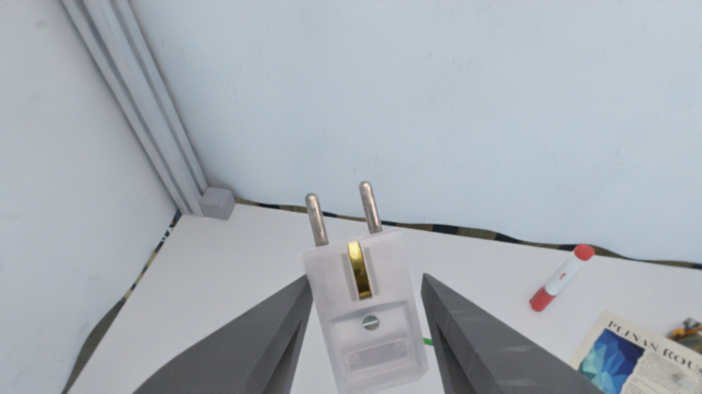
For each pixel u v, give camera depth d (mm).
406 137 437
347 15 338
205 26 377
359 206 549
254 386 73
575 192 452
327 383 405
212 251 526
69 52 357
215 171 564
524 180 463
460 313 96
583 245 370
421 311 463
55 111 350
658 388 380
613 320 448
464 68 365
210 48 396
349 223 561
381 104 407
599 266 507
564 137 400
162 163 487
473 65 363
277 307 98
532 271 502
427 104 399
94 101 395
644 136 381
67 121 364
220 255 521
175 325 450
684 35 301
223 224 560
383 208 544
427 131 427
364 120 427
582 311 462
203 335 441
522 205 493
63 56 351
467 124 417
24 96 318
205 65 414
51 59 339
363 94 401
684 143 383
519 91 376
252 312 95
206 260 515
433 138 435
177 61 420
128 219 467
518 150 433
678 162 400
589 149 401
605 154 403
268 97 437
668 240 478
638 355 408
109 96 416
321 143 469
